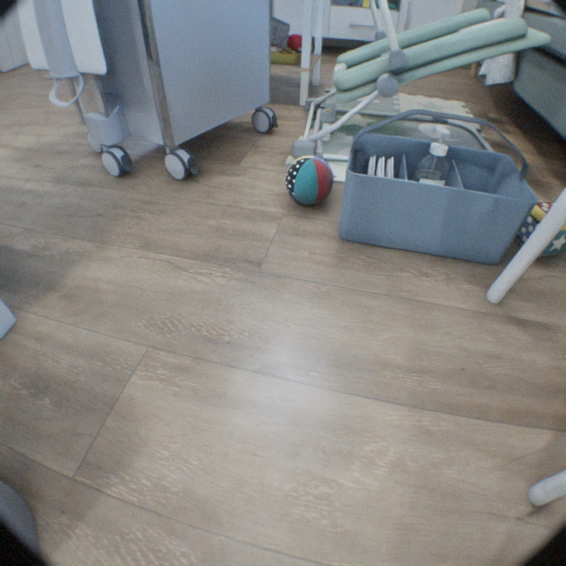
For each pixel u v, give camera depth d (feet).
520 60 3.617
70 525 0.994
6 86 5.772
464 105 4.452
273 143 3.300
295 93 4.632
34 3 1.786
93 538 0.974
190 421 1.303
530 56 3.348
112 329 1.621
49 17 1.799
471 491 1.108
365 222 2.019
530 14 3.089
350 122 3.697
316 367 1.493
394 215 1.936
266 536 1.018
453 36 2.294
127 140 3.360
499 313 1.733
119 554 0.947
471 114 4.158
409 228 1.973
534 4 2.974
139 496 1.090
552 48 2.647
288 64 4.040
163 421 1.298
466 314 1.728
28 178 2.789
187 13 2.113
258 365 1.496
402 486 1.133
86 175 2.802
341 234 2.145
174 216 2.343
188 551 0.974
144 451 1.208
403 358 1.532
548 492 0.980
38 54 2.173
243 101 3.016
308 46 3.727
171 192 2.583
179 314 1.701
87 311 1.700
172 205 2.447
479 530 1.008
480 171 2.231
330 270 1.961
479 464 1.178
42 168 2.928
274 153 3.128
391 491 1.122
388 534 1.020
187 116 2.516
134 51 2.123
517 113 4.490
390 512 1.071
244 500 1.100
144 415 1.312
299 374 1.466
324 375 1.465
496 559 0.926
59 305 1.724
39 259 1.992
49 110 4.272
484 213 1.780
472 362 1.514
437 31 2.921
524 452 1.199
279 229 2.250
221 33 2.450
